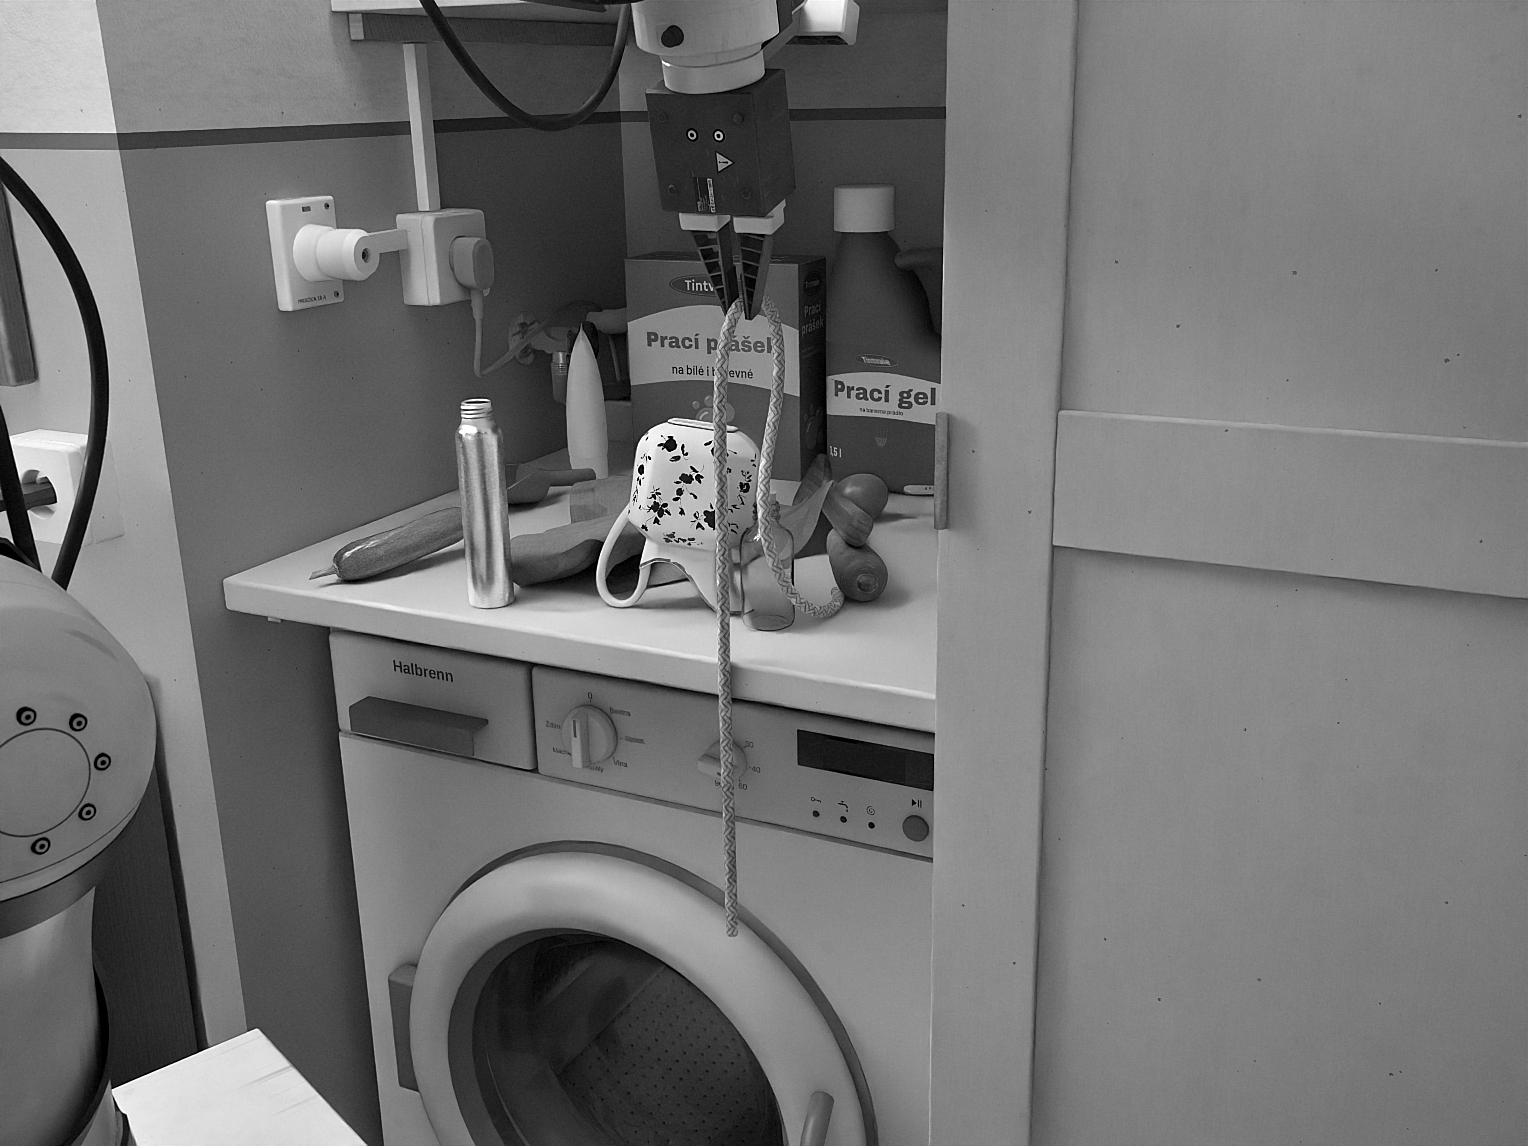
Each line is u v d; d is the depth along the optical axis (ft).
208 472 4.029
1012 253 2.758
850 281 4.669
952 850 3.177
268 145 4.083
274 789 4.396
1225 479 2.702
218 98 3.915
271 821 4.402
